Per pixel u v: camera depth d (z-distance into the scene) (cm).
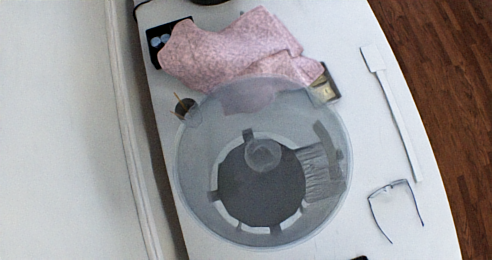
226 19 99.4
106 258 47.8
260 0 100.5
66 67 52.1
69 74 52.8
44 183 37.4
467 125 161.1
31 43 41.1
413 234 81.5
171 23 94.7
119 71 78.0
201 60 75.5
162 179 97.9
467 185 153.5
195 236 84.9
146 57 97.9
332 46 95.4
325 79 92.0
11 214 29.0
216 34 86.1
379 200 84.3
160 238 78.5
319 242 82.8
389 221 82.8
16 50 36.8
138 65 106.3
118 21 93.4
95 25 71.7
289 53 88.7
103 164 58.4
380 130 88.8
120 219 58.5
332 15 98.0
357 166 86.8
